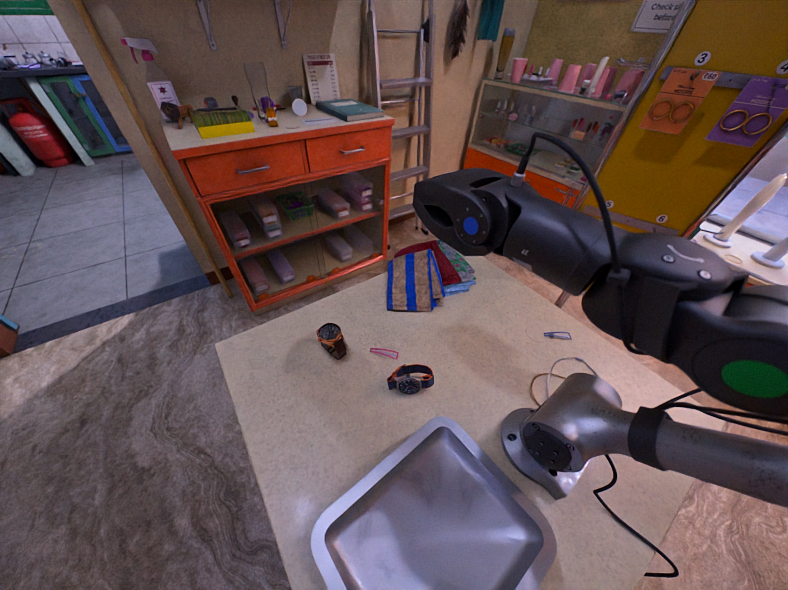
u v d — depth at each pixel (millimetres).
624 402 455
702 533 925
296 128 1088
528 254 249
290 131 1057
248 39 1137
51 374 1270
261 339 525
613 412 286
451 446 398
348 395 452
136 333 1449
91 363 1317
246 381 464
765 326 154
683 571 857
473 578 304
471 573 307
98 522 904
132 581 811
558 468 303
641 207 659
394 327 555
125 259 1880
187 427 1127
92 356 1344
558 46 1789
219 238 1137
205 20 1033
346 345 521
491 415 435
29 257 1870
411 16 1424
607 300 216
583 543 328
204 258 1592
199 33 1050
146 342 1411
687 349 185
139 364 1322
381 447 398
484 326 563
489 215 259
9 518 901
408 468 378
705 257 184
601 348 532
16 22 2526
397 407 440
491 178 300
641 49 1495
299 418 424
